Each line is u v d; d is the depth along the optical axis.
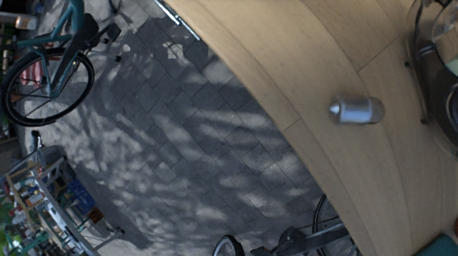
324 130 0.080
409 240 0.088
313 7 0.063
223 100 0.928
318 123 0.080
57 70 0.623
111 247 1.937
